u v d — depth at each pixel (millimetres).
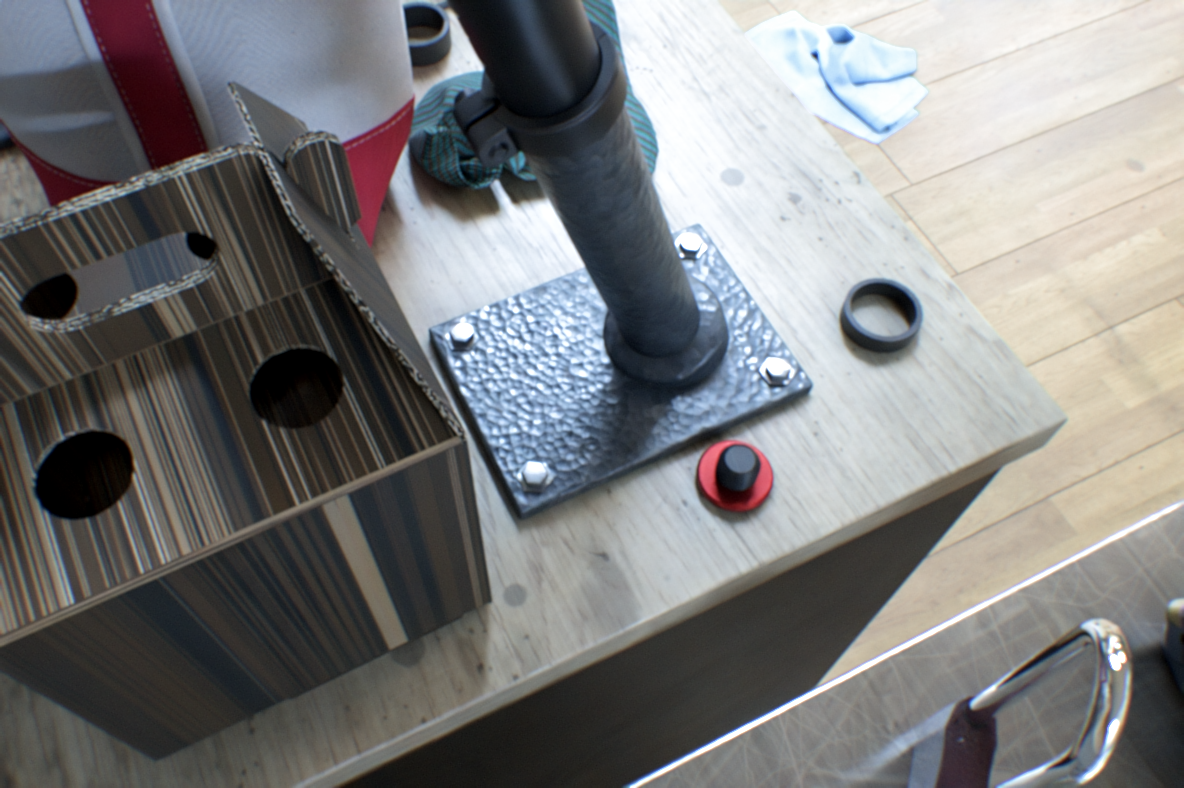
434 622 392
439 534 329
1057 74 1800
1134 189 1666
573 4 267
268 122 284
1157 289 1565
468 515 328
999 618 390
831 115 1750
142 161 428
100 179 440
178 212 261
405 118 469
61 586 264
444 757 453
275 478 279
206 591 286
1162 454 1423
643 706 566
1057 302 1554
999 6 1890
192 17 377
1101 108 1758
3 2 365
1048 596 395
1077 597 394
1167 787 359
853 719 372
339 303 304
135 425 285
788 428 446
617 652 422
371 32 419
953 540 1361
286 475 279
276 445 283
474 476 435
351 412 288
